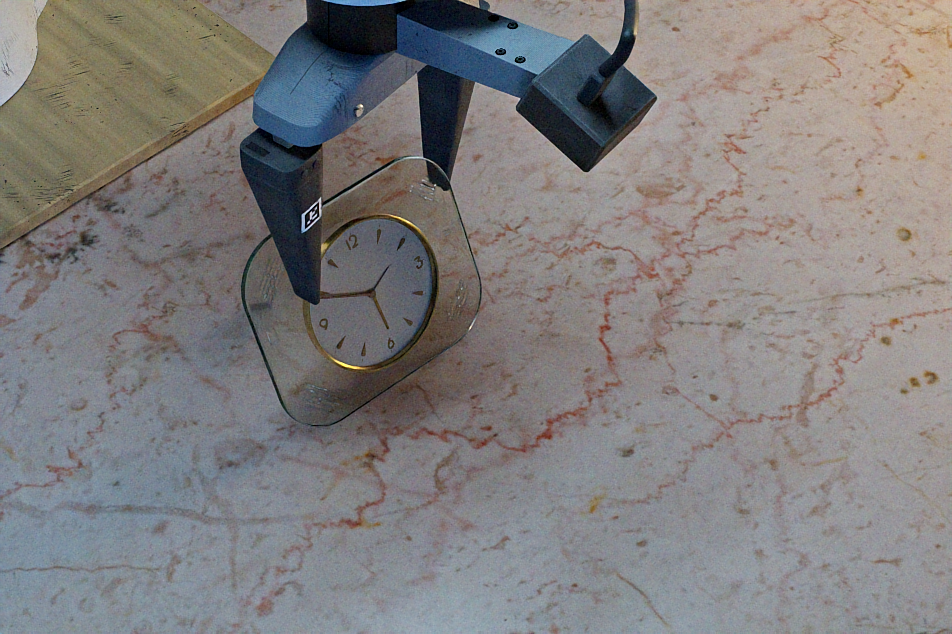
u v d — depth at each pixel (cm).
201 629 99.4
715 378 110.0
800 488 105.2
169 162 120.4
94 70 123.8
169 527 103.4
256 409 108.4
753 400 109.0
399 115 123.2
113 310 112.8
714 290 114.1
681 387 109.5
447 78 104.1
